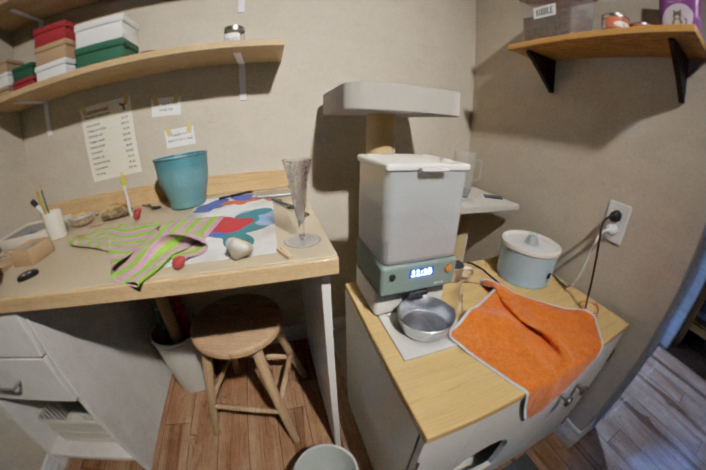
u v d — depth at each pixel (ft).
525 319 1.941
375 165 1.692
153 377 2.876
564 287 2.407
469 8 2.941
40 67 1.405
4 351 1.079
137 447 2.047
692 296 2.913
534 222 2.935
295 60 2.746
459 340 1.809
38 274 1.268
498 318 1.908
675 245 1.412
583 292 2.356
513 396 1.371
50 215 1.748
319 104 3.049
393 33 2.890
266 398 3.285
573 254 2.453
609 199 1.978
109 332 2.171
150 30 2.074
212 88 2.603
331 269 1.600
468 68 3.338
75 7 1.563
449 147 3.782
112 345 2.174
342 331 4.427
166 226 2.076
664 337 3.423
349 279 4.208
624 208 1.831
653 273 1.617
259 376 3.617
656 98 1.332
